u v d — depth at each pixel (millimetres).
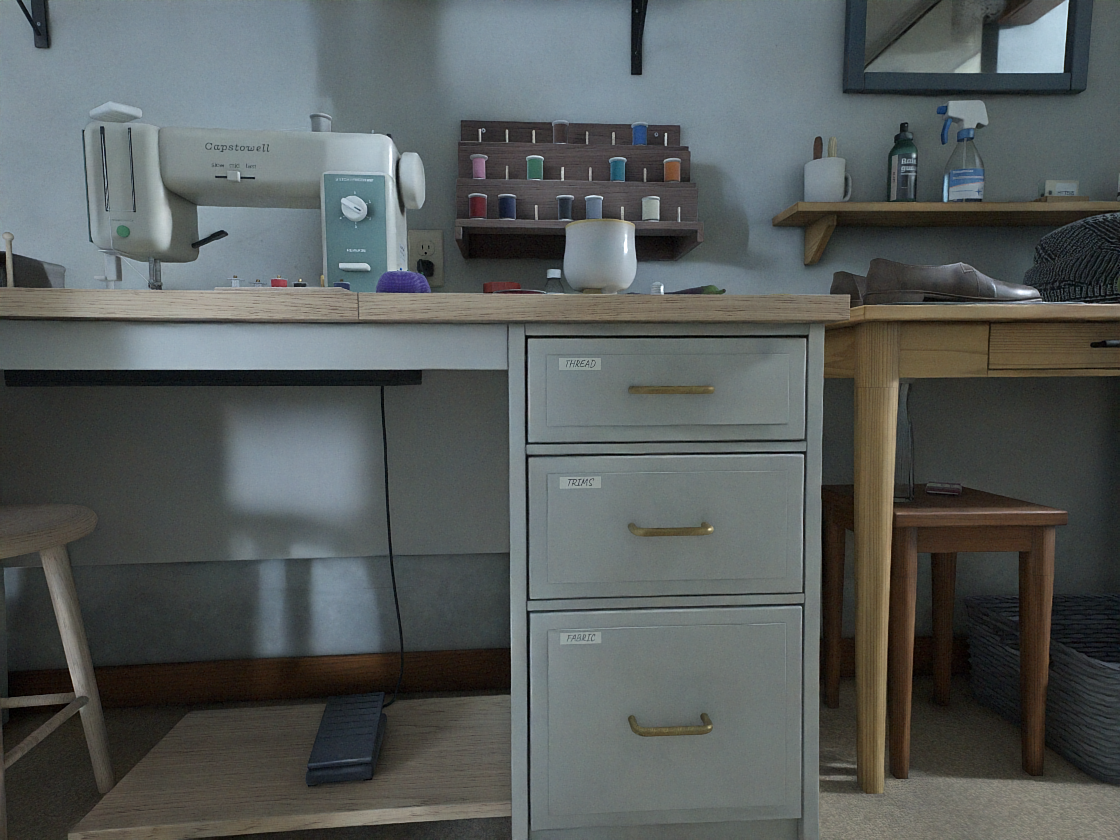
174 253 991
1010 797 1047
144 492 1280
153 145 942
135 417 1270
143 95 1280
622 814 815
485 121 1315
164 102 1284
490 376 1315
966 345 1011
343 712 1002
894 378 1002
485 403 1317
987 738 1212
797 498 808
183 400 1275
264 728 1056
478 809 865
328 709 1008
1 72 1261
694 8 1346
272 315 723
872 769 1046
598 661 800
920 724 1256
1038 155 1416
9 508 1028
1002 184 1415
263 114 1297
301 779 922
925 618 1460
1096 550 1479
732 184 1373
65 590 1009
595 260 750
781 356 794
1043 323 1019
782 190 1381
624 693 804
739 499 801
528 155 1246
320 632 1365
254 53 1290
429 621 1380
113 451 1271
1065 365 1025
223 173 952
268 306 722
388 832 961
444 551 1329
